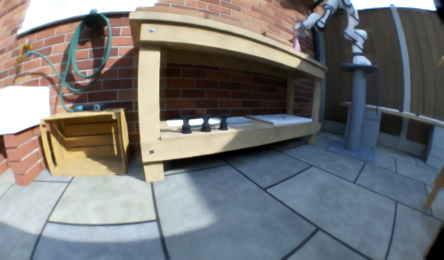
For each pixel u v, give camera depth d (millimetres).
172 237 354
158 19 478
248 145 804
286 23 1369
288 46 803
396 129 826
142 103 573
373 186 445
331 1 708
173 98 1031
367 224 258
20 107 310
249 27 661
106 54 688
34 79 518
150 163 631
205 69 1089
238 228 400
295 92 1591
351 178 579
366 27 951
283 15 1336
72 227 271
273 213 456
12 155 255
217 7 1014
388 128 933
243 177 725
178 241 342
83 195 445
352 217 326
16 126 280
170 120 1021
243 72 1231
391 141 887
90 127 775
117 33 762
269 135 864
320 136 1500
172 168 802
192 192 596
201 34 581
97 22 670
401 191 290
